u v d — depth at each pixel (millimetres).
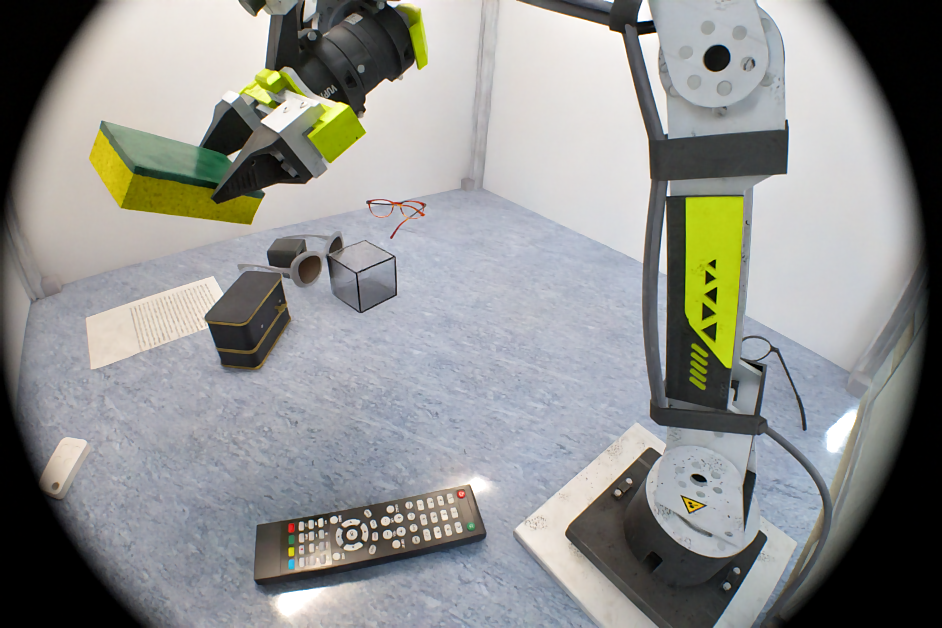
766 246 635
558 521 367
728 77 166
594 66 775
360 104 322
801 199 571
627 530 339
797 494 401
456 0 862
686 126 190
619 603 306
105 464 380
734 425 232
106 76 548
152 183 228
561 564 333
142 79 586
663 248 788
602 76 770
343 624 293
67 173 573
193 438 423
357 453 429
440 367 545
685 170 191
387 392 503
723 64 176
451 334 604
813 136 530
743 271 246
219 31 625
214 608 288
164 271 697
